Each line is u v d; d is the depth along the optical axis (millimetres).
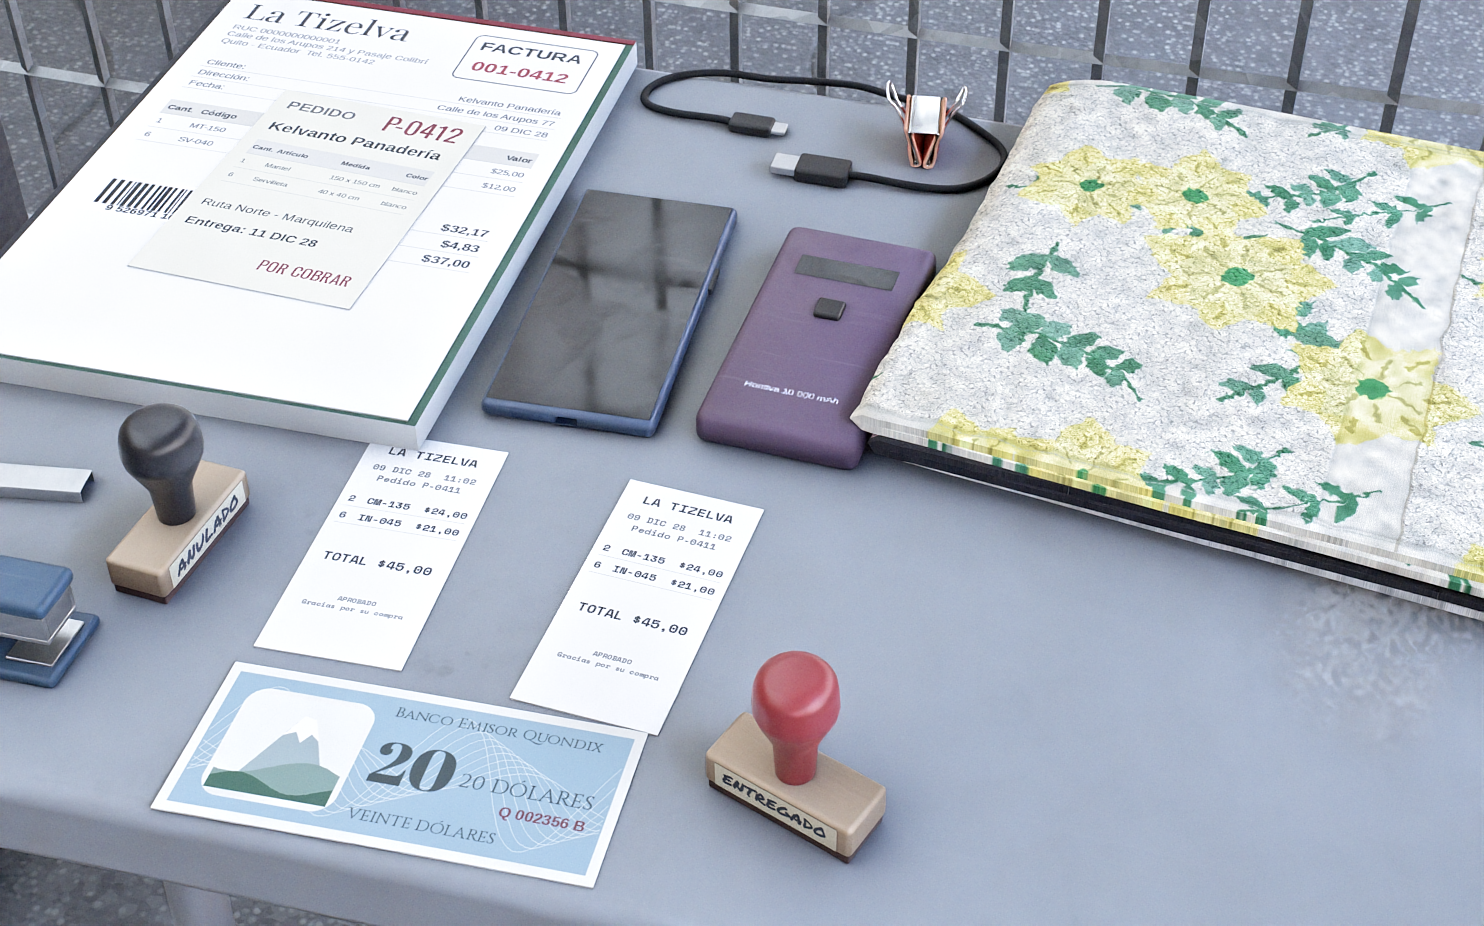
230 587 837
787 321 940
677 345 937
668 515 867
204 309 945
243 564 846
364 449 898
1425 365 909
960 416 881
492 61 1103
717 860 740
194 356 920
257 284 957
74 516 867
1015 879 735
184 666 806
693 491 879
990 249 971
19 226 1336
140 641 816
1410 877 739
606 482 883
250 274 963
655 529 861
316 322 938
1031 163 1026
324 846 746
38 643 795
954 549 855
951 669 806
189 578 841
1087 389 895
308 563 846
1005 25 1154
